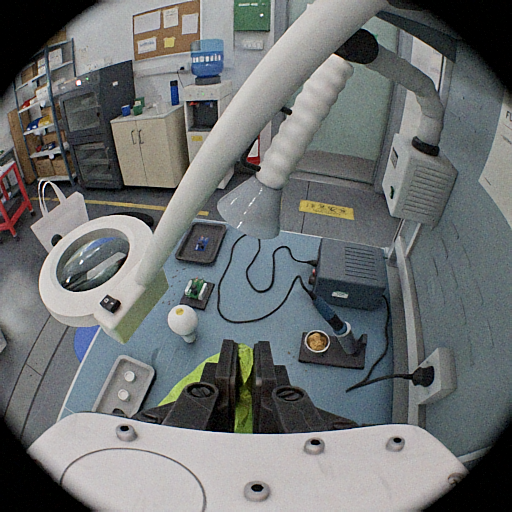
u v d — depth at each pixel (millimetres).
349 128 2266
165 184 2355
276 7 1449
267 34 1662
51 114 2012
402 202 478
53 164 2549
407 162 421
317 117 343
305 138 361
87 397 454
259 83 73
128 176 2364
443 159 423
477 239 329
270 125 2284
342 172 2609
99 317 185
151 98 2247
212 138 96
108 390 466
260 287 689
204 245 785
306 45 59
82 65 1950
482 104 272
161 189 2477
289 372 532
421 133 414
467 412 243
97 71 1572
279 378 106
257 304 653
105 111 1869
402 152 446
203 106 2023
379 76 1818
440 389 301
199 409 72
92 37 1692
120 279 225
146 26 1647
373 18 1412
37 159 2751
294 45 60
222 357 106
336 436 52
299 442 51
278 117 2207
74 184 2647
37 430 873
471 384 262
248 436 53
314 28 54
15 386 1021
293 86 74
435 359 347
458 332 344
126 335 199
